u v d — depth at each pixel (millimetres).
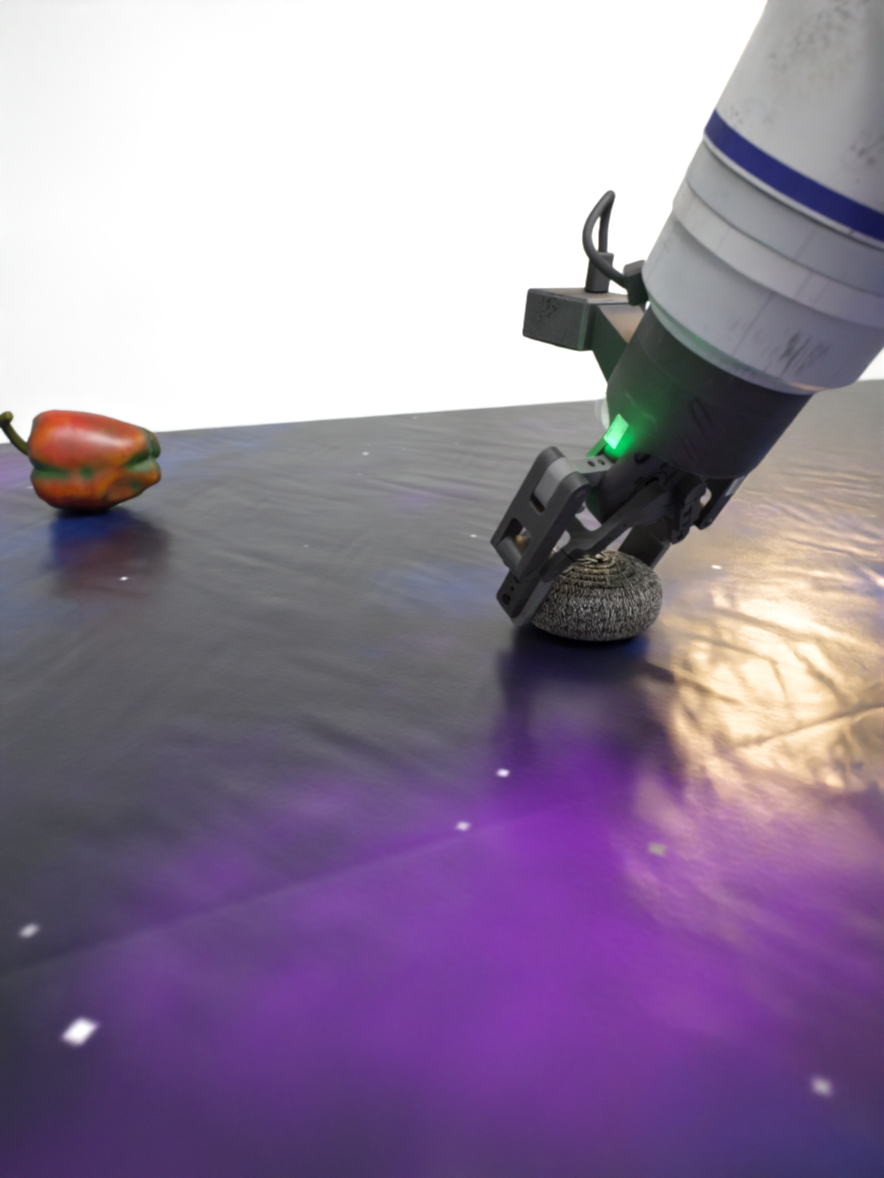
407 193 861
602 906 233
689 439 294
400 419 853
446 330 945
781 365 257
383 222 863
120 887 237
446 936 222
